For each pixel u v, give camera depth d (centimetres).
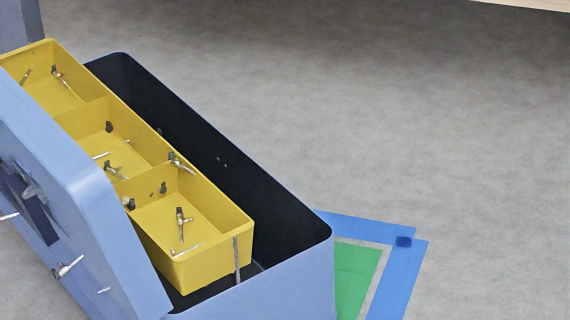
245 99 173.1
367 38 184.6
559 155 159.0
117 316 129.5
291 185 156.8
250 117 169.5
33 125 109.0
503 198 152.5
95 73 155.2
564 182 154.5
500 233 147.3
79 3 197.6
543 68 175.6
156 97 152.4
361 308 138.2
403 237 147.2
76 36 189.4
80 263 133.8
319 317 129.5
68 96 146.1
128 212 120.1
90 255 115.0
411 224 149.4
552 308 136.6
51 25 192.5
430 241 146.7
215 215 124.3
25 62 147.2
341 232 148.5
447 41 182.7
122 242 107.2
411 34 184.8
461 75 175.2
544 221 148.6
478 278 141.2
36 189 116.2
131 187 126.2
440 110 168.5
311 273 125.0
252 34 187.2
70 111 136.1
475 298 138.5
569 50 179.0
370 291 140.3
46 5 197.7
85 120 137.9
